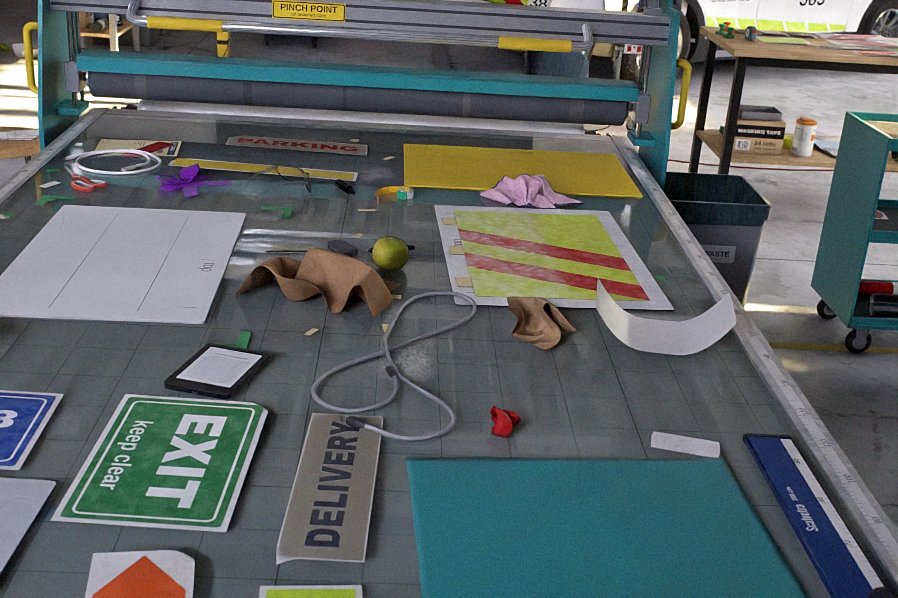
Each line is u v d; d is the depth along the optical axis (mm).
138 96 3135
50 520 1364
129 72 3082
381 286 2034
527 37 3100
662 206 2735
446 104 3153
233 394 1690
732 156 5650
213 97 3134
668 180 4102
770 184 6323
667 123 3094
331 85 3128
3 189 2538
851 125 4166
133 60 3070
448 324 2017
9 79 7568
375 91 3134
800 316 4518
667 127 3095
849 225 4141
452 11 3066
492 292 2135
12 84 7439
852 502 1521
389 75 3105
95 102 7120
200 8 3045
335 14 3061
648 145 3215
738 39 5645
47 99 3057
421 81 3114
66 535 1357
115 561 1280
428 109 3164
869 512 1500
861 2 9459
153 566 1276
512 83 3123
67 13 3035
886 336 4381
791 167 6702
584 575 1330
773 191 6193
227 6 3045
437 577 1309
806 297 4719
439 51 9590
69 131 3034
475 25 3083
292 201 2622
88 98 7208
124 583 1247
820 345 4258
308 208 2582
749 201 3982
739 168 6605
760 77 9393
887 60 5403
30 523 1352
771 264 5075
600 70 9232
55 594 1254
